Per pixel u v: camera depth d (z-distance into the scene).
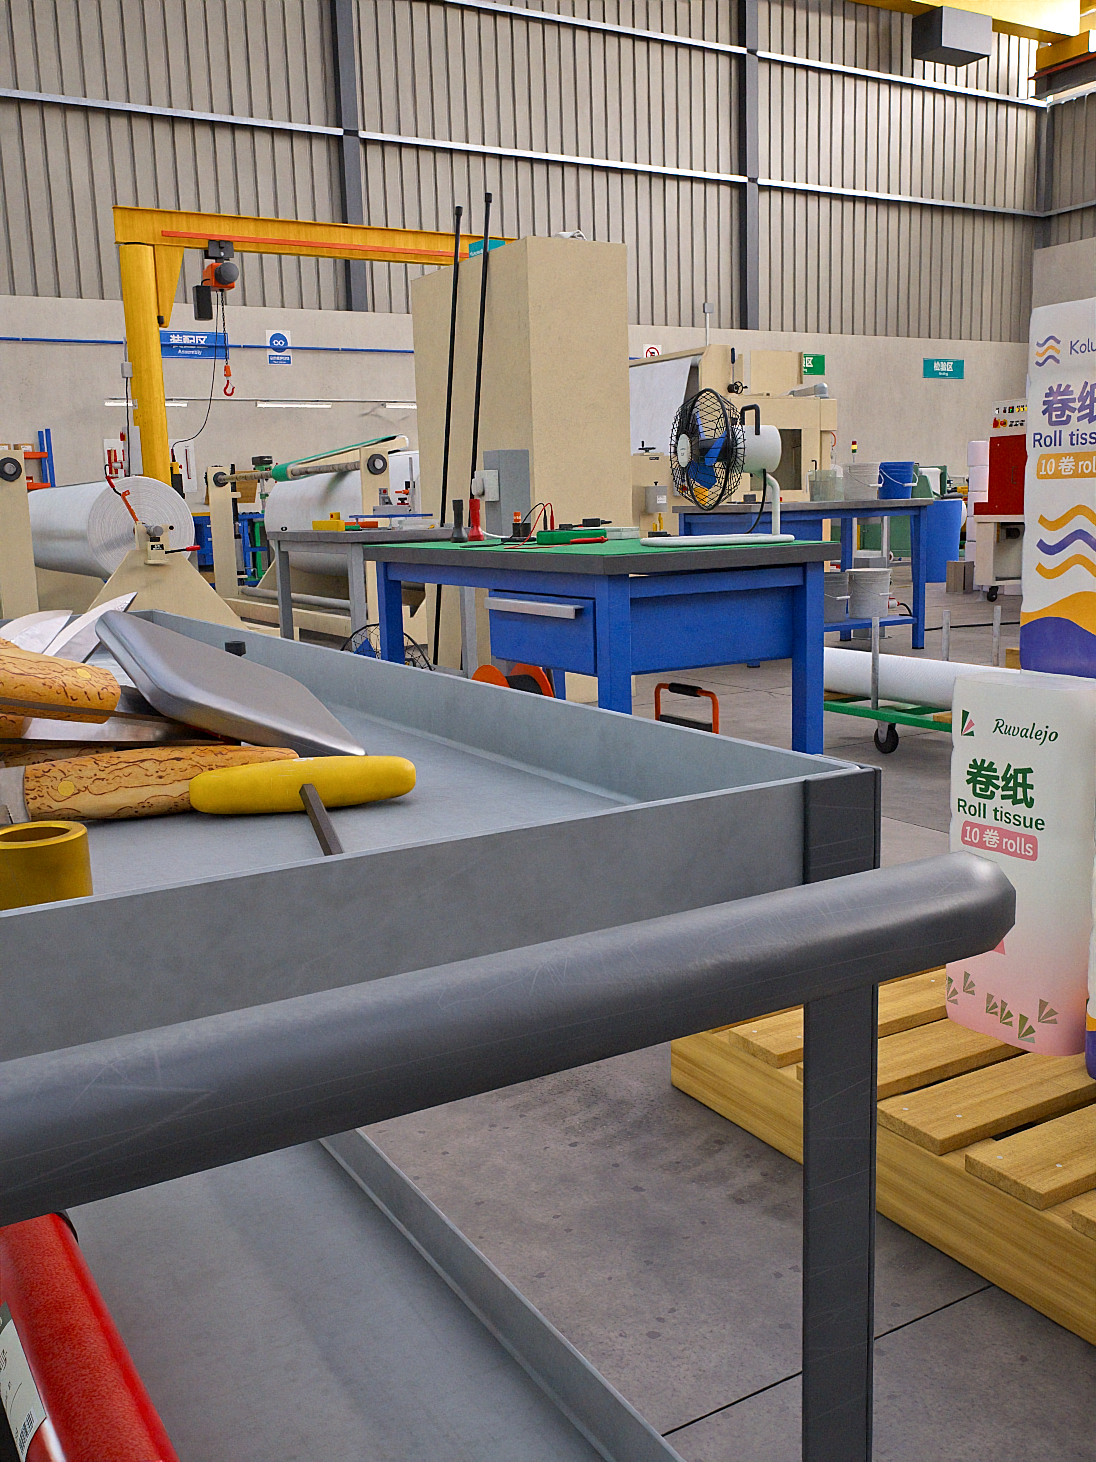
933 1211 1.598
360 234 11.979
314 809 0.483
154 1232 0.811
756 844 0.395
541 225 17.225
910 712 4.593
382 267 16.219
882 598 7.567
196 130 14.903
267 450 15.638
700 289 18.604
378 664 0.739
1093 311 1.734
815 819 0.402
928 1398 1.341
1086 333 1.749
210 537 14.825
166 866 0.456
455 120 16.434
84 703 0.504
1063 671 1.846
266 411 15.569
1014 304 21.742
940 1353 1.410
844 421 20.037
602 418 5.828
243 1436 0.630
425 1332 0.705
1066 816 1.732
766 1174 1.791
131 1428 0.557
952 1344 1.424
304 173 15.581
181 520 7.769
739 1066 1.907
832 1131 0.424
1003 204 21.351
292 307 15.726
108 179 14.509
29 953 0.293
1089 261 20.931
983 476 11.529
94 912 0.299
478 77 16.537
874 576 7.521
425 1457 0.613
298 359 15.676
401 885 0.337
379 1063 0.223
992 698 1.789
